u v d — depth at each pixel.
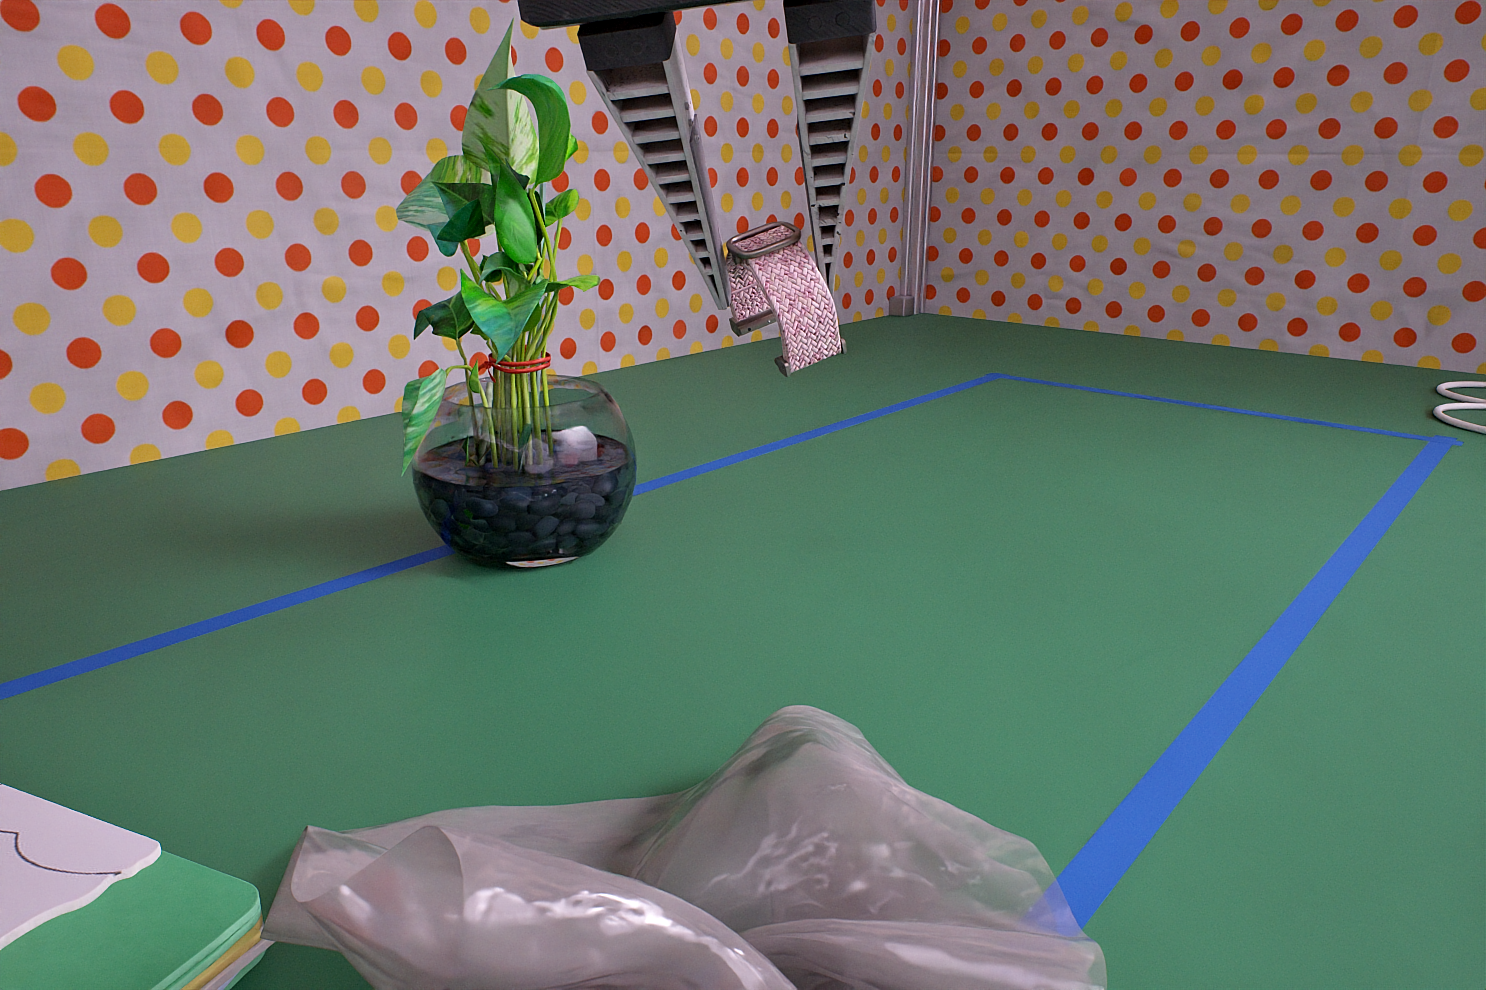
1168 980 0.304
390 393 0.960
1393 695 0.465
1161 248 1.349
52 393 0.753
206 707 0.451
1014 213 1.466
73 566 0.605
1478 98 1.106
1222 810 0.383
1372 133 1.173
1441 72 1.121
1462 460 0.827
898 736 0.431
